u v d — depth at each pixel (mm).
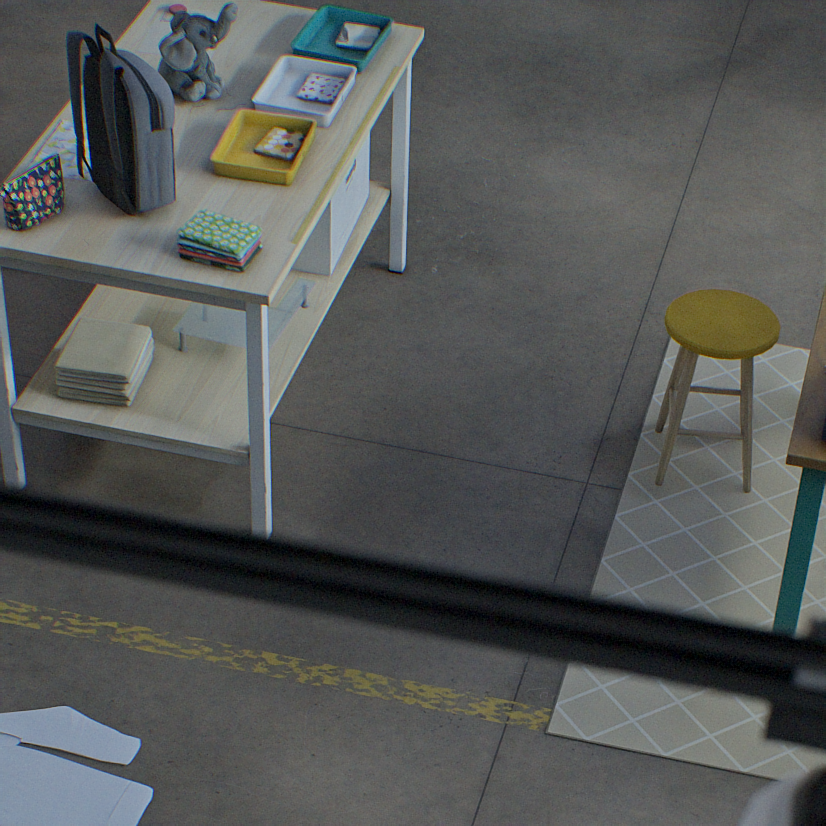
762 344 5840
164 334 6002
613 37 8147
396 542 5873
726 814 5219
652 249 7069
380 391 6377
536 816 5165
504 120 7619
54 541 1024
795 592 5337
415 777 5229
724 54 8116
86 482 5959
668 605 5761
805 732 1007
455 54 7951
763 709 5493
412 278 6833
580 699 5468
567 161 7444
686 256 7054
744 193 7378
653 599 5774
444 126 7555
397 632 5607
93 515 972
